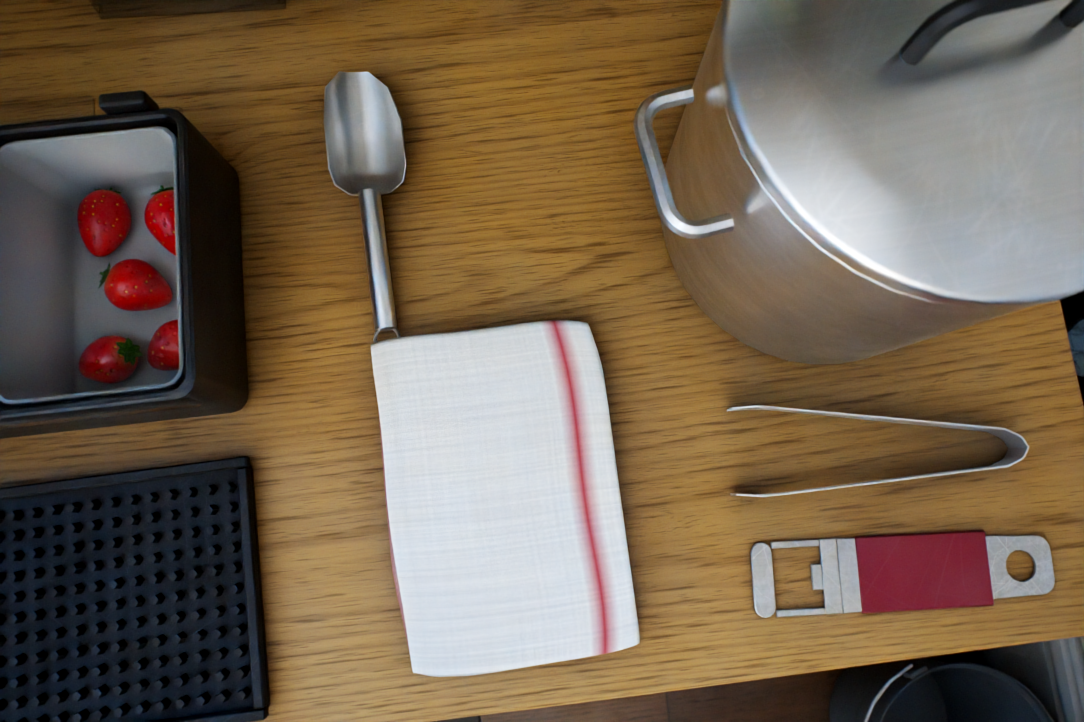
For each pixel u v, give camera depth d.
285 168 0.470
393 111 0.456
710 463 0.445
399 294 0.458
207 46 0.482
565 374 0.437
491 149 0.474
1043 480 0.447
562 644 0.418
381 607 0.429
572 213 0.468
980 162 0.275
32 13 0.484
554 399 0.435
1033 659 1.192
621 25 0.489
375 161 0.467
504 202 0.468
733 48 0.289
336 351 0.452
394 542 0.421
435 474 0.427
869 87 0.279
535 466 0.429
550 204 0.469
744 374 0.454
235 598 0.424
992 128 0.277
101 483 0.426
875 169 0.275
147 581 0.425
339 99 0.456
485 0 0.490
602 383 0.437
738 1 0.292
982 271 0.275
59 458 0.439
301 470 0.440
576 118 0.478
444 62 0.483
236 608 0.417
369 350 0.452
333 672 0.423
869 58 0.281
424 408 0.431
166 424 0.443
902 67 0.280
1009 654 1.253
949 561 0.435
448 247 0.463
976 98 0.279
